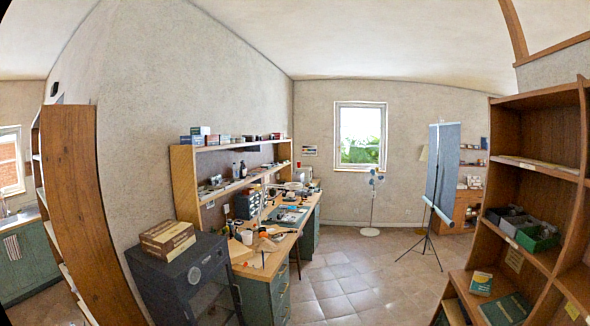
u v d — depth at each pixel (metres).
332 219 3.887
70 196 0.484
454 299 0.899
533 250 0.398
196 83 1.329
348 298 1.909
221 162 1.700
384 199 3.639
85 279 0.471
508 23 0.620
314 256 2.808
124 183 0.807
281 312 1.344
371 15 1.380
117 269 0.683
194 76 1.296
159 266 0.697
